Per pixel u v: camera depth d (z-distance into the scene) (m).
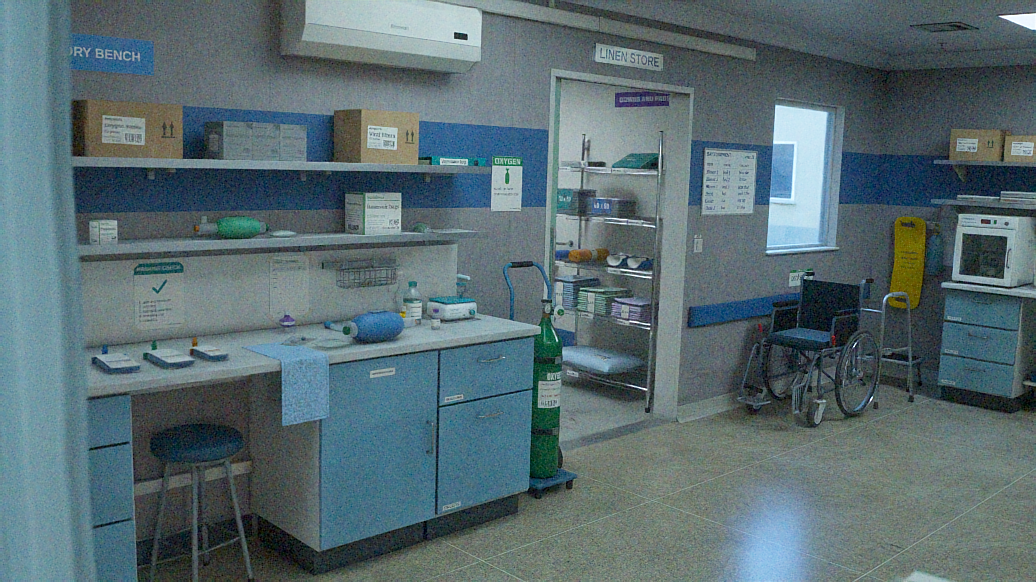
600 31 5.052
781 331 6.358
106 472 2.932
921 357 7.415
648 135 6.665
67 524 1.284
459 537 4.039
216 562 3.693
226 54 3.658
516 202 4.822
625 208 6.409
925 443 5.662
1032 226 6.563
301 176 3.932
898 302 7.465
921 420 6.203
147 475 3.633
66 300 1.324
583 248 7.202
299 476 3.613
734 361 6.413
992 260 6.634
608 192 6.978
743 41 6.055
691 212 5.875
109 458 2.934
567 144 7.253
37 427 1.243
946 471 5.123
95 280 3.405
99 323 3.433
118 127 3.166
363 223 3.974
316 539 3.551
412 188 4.362
